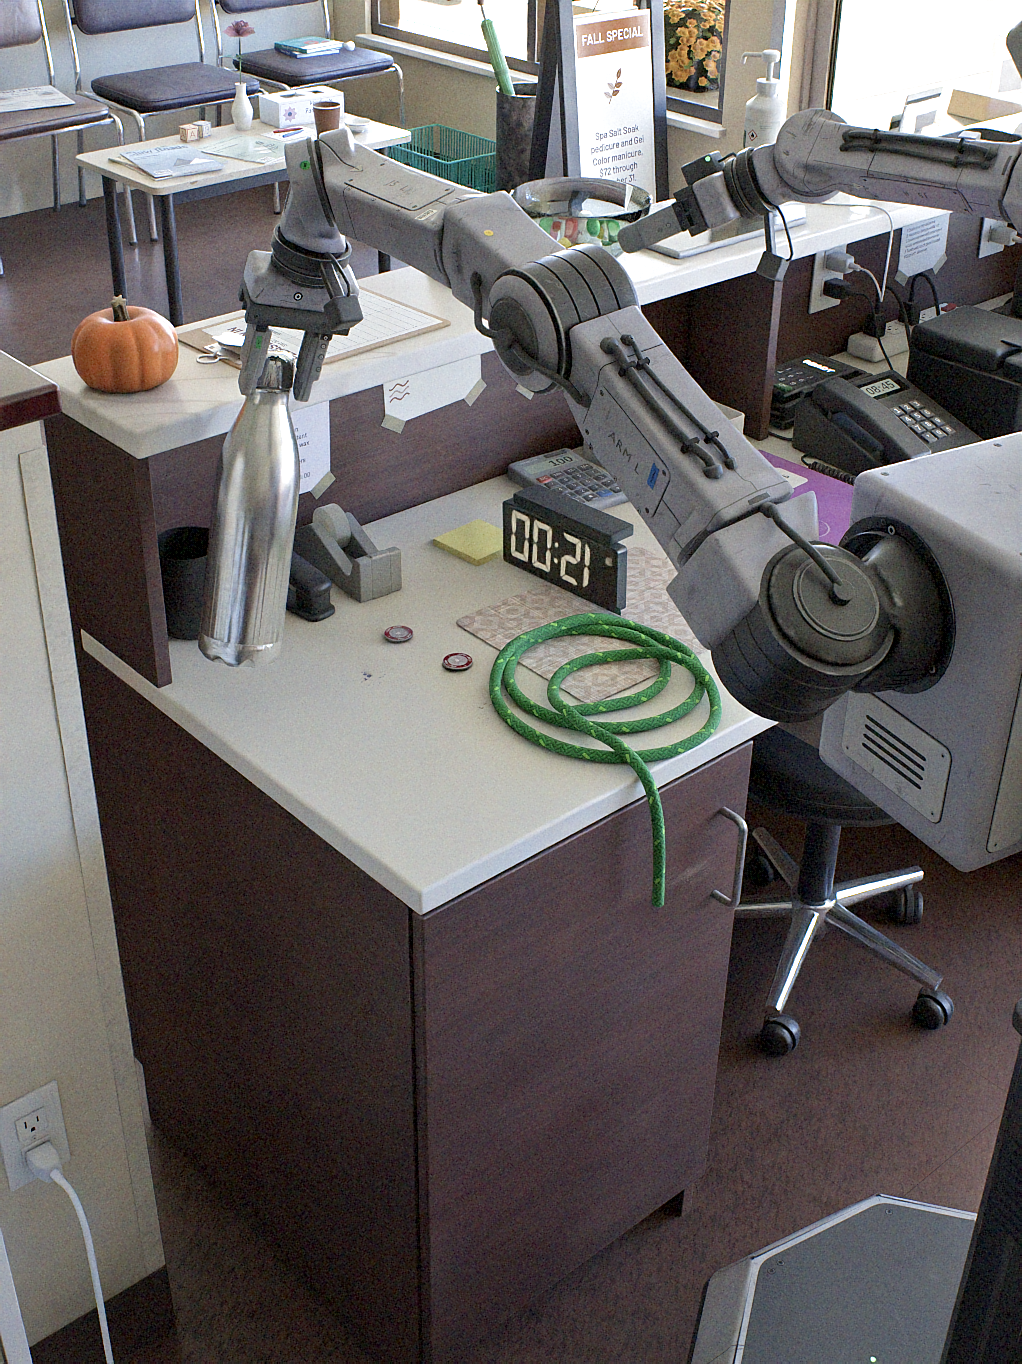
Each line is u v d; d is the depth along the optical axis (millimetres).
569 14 4707
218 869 1777
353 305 1424
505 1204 1776
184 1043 2038
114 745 1879
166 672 1734
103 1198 1801
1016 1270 1311
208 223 5619
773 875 2655
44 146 5667
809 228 2146
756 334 2221
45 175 5714
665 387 1145
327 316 1432
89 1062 1704
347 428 1981
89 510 1715
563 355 1174
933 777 1165
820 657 1068
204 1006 1945
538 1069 1709
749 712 1712
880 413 2162
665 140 5097
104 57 5678
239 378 1556
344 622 1857
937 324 2298
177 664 1778
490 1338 1957
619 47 4870
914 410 2255
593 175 4953
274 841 1649
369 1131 1716
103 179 4677
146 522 1640
